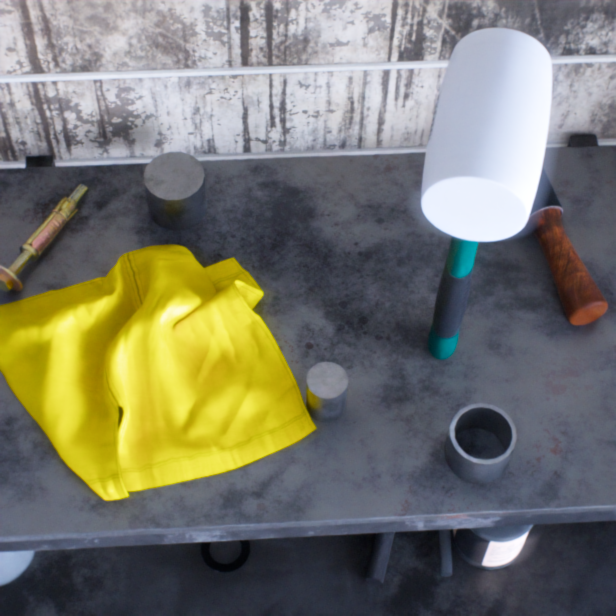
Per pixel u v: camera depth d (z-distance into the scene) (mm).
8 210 1381
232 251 1360
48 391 1235
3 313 1302
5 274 1307
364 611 1556
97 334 1277
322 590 1568
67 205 1365
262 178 1409
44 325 1250
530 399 1280
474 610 1560
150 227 1374
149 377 1251
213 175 1410
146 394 1257
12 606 1550
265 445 1245
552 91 1397
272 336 1298
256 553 1590
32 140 1412
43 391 1236
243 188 1402
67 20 1259
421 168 1421
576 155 1434
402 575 1580
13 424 1254
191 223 1368
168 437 1243
